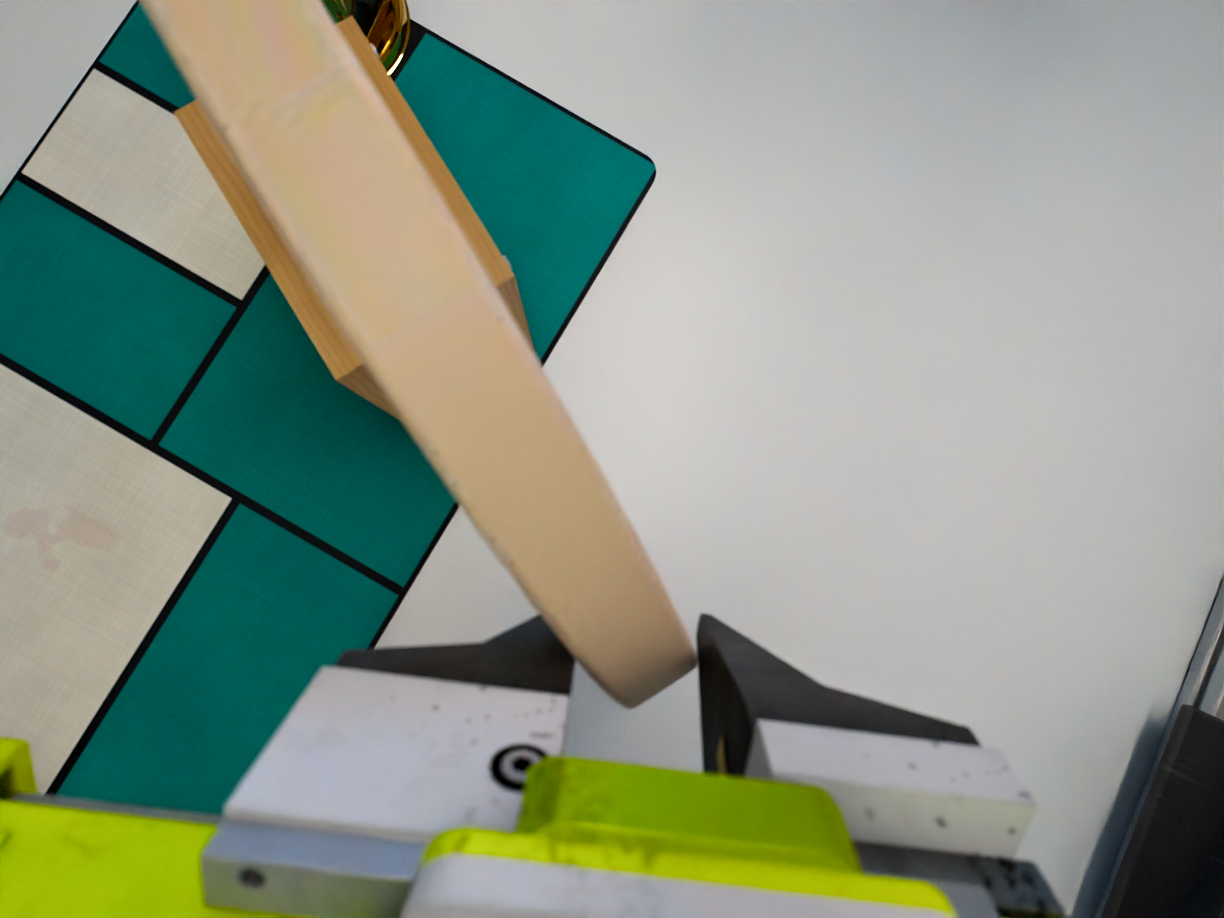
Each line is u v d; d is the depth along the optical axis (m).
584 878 0.066
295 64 0.089
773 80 0.336
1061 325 0.332
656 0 0.337
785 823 0.073
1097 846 0.313
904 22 0.341
